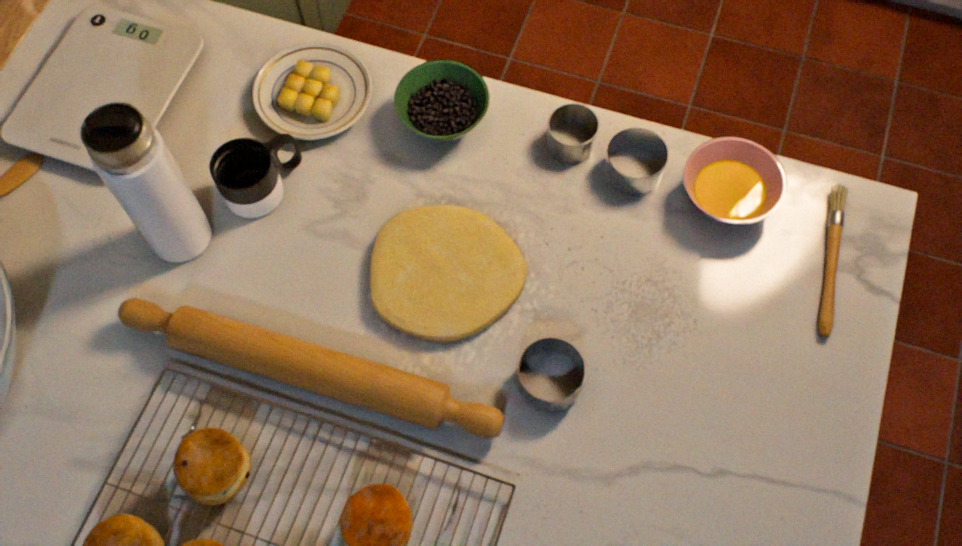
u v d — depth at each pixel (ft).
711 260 3.379
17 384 3.194
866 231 3.425
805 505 2.988
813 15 7.728
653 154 3.580
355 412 3.136
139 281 3.363
